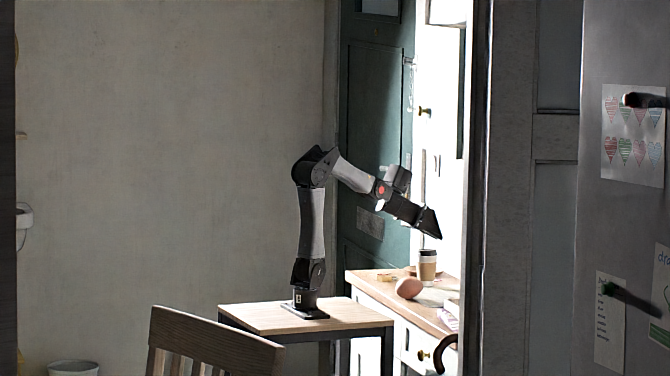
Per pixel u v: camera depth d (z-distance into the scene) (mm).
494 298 3376
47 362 6373
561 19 3311
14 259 3096
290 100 6507
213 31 6385
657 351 2504
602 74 2660
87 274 6372
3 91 3043
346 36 6229
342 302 4747
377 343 5012
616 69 2612
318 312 4560
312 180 4519
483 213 3431
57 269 6337
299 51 6491
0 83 3038
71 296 6366
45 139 6258
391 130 5758
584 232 2736
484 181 3422
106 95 6301
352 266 6222
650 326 2522
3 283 3089
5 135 3056
